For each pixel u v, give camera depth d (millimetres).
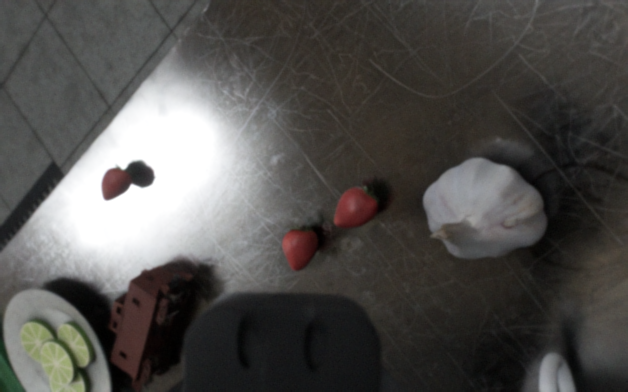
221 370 144
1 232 1970
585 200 318
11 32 1690
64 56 1616
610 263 320
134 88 1526
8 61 1730
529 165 326
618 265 319
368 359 143
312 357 145
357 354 143
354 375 143
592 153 310
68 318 561
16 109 1771
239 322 144
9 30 1692
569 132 312
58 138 1718
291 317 143
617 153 304
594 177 312
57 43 1615
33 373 601
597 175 311
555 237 330
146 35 1460
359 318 143
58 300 541
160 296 462
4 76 1756
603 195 313
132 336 480
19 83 1733
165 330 500
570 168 317
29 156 1802
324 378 143
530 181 328
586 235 322
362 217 361
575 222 323
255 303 150
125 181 461
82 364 558
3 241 1977
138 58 1493
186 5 1380
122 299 484
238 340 145
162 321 463
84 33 1557
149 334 479
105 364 531
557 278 336
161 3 1412
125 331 482
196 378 144
